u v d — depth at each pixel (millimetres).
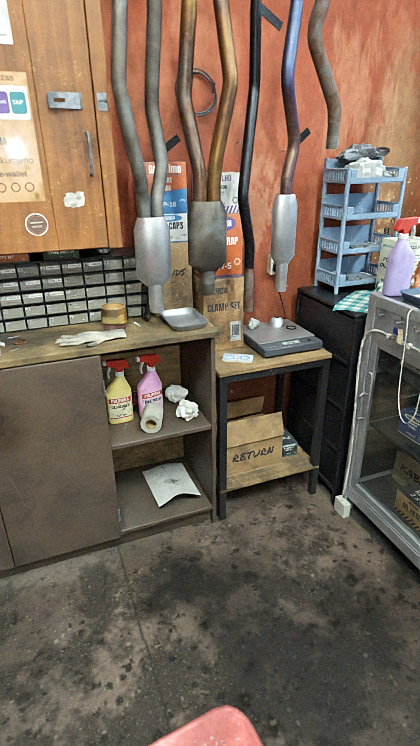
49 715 1347
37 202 1368
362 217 1904
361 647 1523
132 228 1806
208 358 1728
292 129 1516
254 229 1992
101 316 1643
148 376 1819
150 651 1516
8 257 1549
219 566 1824
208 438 1890
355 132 1986
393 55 1914
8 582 1765
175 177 1631
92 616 1632
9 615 1639
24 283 1590
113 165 1403
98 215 1443
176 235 1707
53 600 1692
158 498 2004
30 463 1581
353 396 1917
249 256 1630
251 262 1640
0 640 1555
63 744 1281
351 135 1985
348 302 1894
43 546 1735
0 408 1469
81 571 1808
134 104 1642
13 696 1395
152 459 2262
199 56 1657
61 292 1646
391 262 1609
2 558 1690
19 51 1216
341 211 1878
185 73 1349
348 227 2090
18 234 1383
